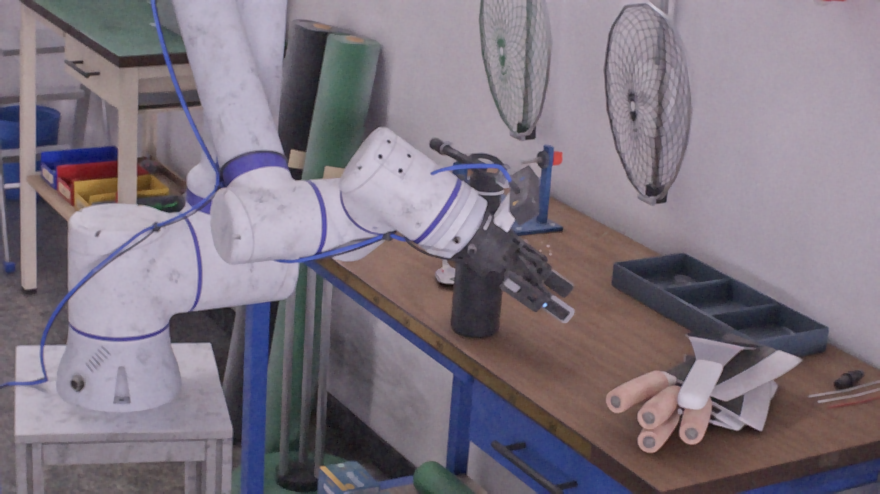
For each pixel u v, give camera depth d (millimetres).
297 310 3819
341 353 4079
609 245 2933
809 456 2174
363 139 3861
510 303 2628
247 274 2628
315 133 3735
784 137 2634
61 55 5741
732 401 2255
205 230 2601
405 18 3634
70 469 3816
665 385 2220
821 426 2266
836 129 2530
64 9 4308
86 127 5579
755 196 2709
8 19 6272
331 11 3933
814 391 2380
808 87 2573
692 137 2833
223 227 2151
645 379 2199
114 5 4395
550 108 3191
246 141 2187
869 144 2472
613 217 3054
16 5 6162
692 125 2829
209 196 2546
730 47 2722
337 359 4102
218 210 2161
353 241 2210
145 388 2585
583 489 2243
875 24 2433
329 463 3845
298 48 3783
